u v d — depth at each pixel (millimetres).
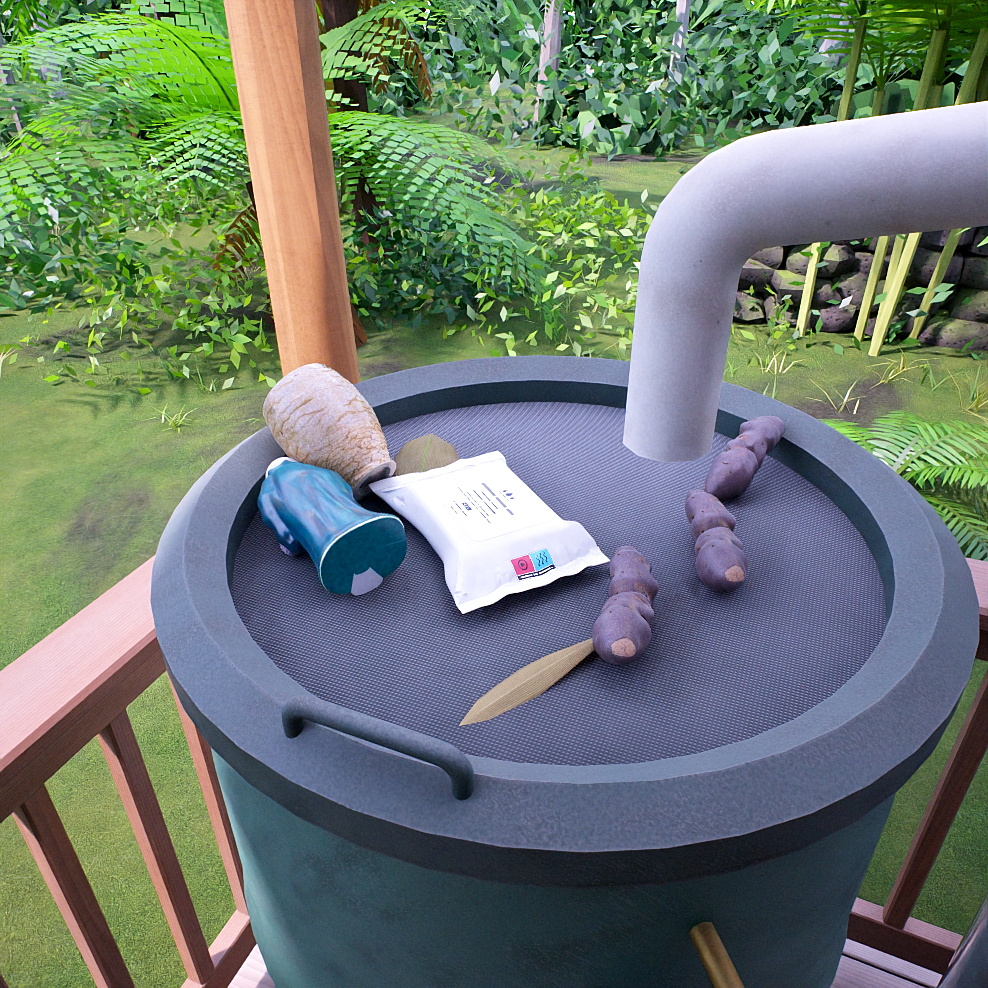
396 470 714
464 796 397
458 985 489
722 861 402
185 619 509
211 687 467
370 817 404
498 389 850
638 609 529
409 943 481
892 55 4733
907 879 1445
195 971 1412
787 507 685
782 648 539
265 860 543
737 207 468
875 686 460
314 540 566
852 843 519
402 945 485
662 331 518
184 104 4191
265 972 1619
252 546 640
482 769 411
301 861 510
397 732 399
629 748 469
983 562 1176
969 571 567
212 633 494
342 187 7521
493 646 542
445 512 625
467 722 485
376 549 576
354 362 1375
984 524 2824
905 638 498
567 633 552
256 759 433
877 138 448
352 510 581
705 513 623
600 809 393
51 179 3426
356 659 532
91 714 1046
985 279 4569
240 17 1085
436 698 502
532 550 594
